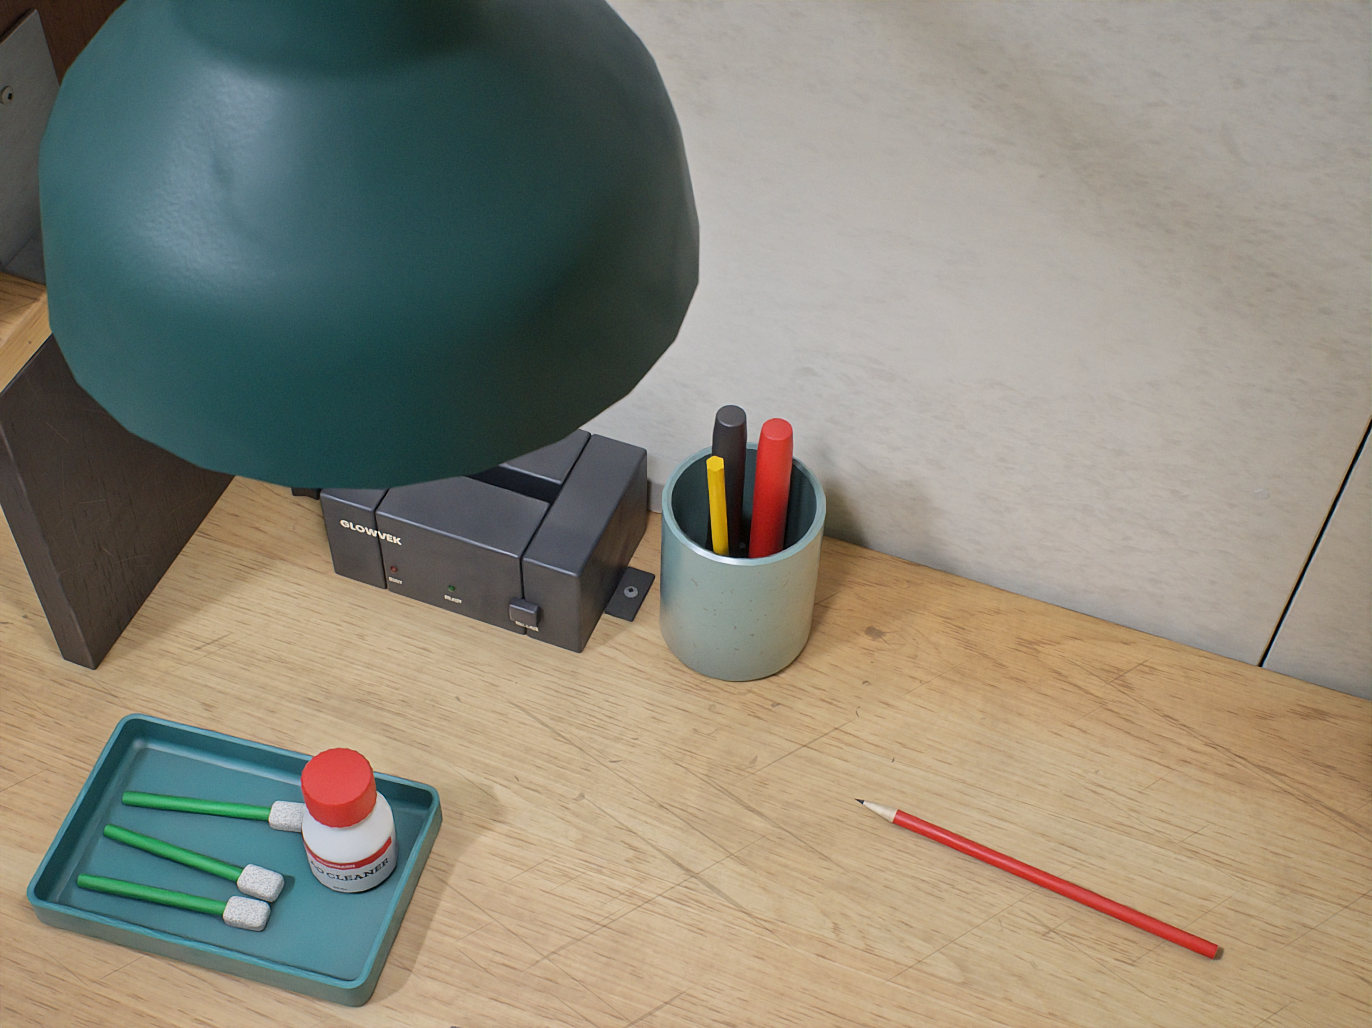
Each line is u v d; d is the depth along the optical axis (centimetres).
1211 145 69.3
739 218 80.8
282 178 31.5
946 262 78.3
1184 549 85.8
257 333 32.1
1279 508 81.7
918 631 89.7
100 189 32.9
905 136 74.2
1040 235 75.4
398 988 77.5
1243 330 75.2
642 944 79.0
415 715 86.2
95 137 33.2
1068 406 81.8
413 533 86.0
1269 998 77.9
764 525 83.2
